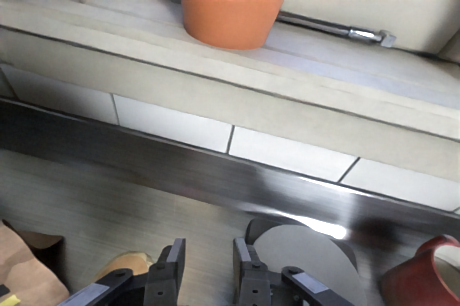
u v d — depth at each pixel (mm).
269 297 89
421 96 191
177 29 207
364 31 245
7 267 213
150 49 196
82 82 265
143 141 317
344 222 351
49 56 249
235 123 262
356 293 277
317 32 271
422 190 286
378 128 231
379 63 231
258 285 97
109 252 293
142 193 359
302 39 244
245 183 335
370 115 197
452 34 249
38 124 336
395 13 246
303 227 328
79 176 362
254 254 147
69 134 338
